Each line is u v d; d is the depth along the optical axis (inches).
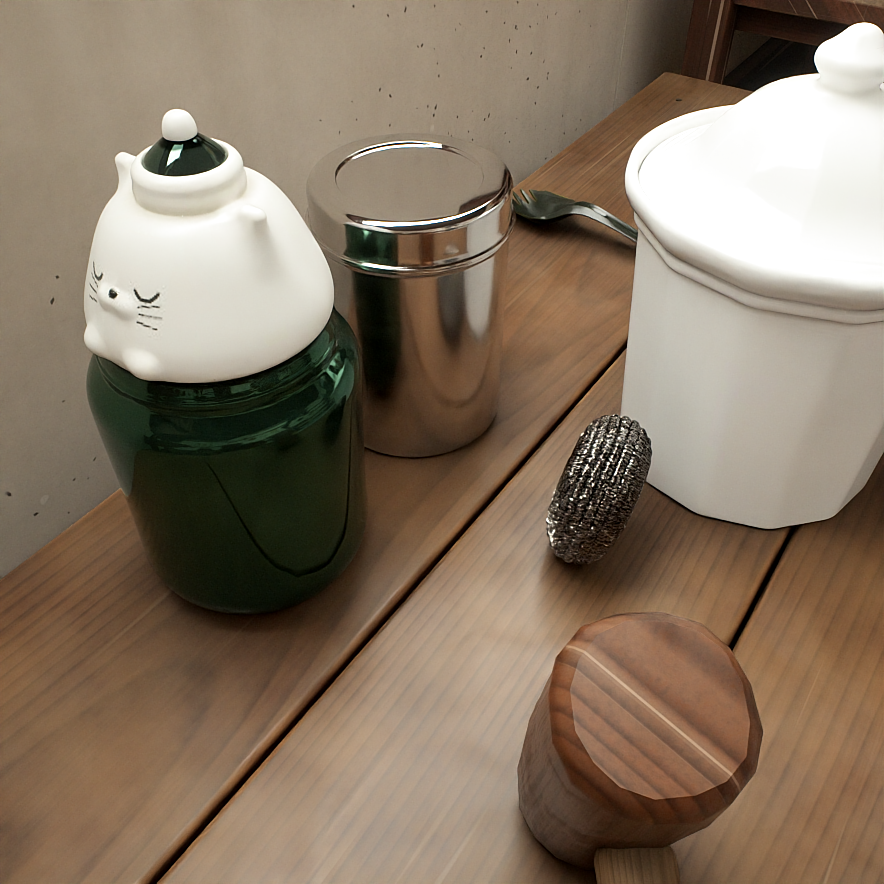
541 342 24.10
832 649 17.05
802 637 17.24
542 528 19.27
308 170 25.47
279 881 13.95
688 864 14.15
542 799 12.15
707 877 14.00
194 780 15.15
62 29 17.72
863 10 34.94
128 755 15.47
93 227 20.13
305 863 14.15
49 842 14.39
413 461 20.76
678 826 10.10
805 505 18.77
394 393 19.47
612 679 10.48
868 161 14.79
